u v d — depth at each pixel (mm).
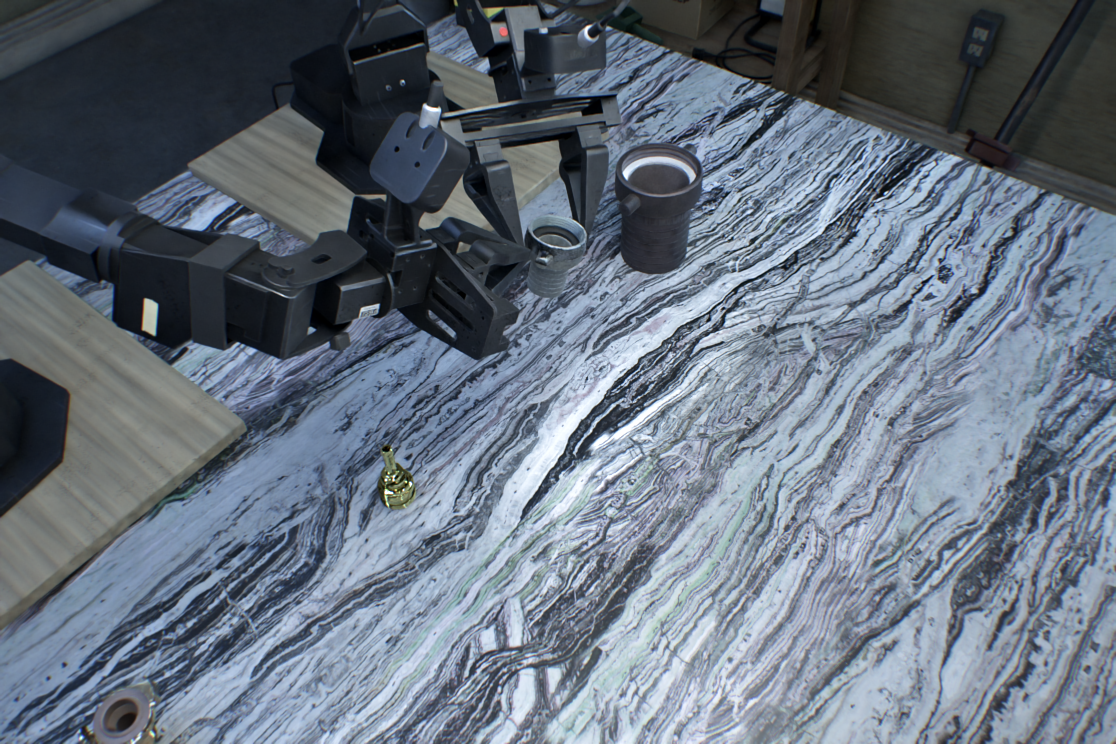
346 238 594
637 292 1050
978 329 1000
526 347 998
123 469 882
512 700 745
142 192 2482
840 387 951
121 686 760
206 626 793
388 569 825
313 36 3000
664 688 749
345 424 934
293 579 821
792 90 2163
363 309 595
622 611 794
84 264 551
